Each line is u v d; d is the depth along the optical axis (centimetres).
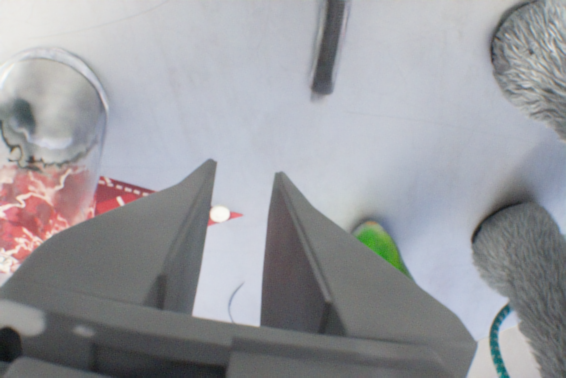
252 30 24.2
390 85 27.6
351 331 6.1
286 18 24.0
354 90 27.5
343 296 7.0
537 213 34.5
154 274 6.5
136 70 24.5
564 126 21.9
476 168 33.2
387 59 26.5
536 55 22.8
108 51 23.5
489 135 31.3
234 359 5.3
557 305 29.5
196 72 25.2
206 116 27.0
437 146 31.2
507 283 34.2
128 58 23.9
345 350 5.6
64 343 5.2
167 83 25.3
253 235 33.8
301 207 10.6
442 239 37.7
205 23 23.5
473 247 37.8
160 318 5.5
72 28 22.2
